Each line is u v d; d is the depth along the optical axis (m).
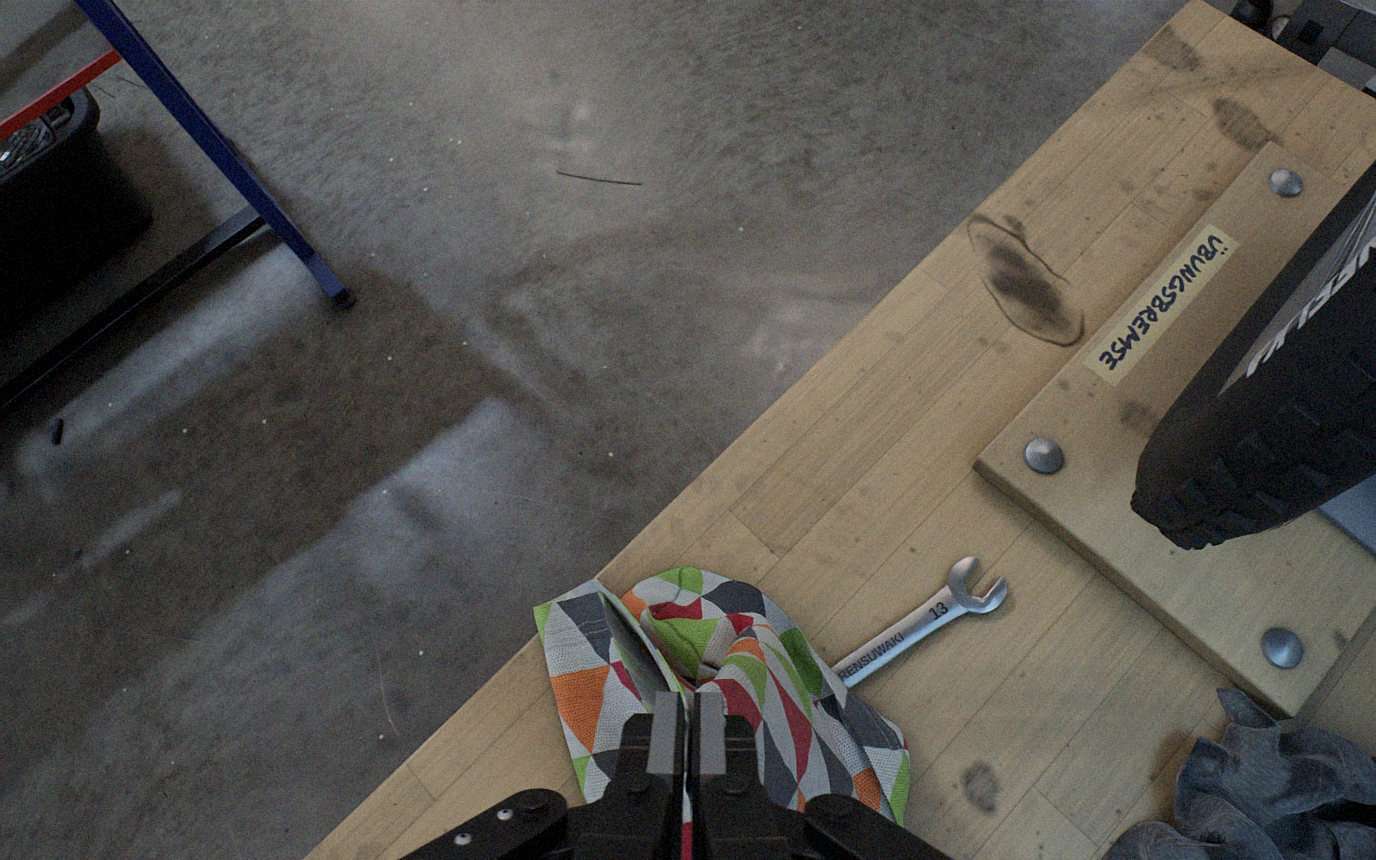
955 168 1.573
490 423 1.465
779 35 1.731
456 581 1.365
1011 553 0.476
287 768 1.280
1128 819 0.421
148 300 1.567
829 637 0.467
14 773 1.310
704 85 1.700
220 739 1.304
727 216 1.580
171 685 1.342
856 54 1.694
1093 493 0.466
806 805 0.155
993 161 1.572
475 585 1.360
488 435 1.456
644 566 0.491
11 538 1.465
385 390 1.507
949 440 0.503
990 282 0.539
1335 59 1.016
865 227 1.544
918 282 0.545
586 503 1.394
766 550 0.488
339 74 1.800
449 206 1.645
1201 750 0.413
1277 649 0.423
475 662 1.314
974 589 0.470
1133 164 0.563
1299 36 0.625
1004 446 0.480
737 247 1.553
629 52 1.750
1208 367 0.426
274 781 1.274
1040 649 0.456
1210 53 0.592
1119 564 0.451
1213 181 0.553
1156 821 0.415
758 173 1.610
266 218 1.435
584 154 1.663
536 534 1.382
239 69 1.836
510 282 1.569
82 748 1.316
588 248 1.582
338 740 1.289
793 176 1.600
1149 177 0.558
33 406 1.563
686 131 1.662
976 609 0.461
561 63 1.755
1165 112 0.577
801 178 1.597
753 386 1.446
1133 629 0.455
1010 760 0.437
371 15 1.858
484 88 1.748
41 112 1.059
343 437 1.479
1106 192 0.557
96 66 1.067
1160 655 0.449
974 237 0.553
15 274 1.533
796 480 0.502
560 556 1.365
